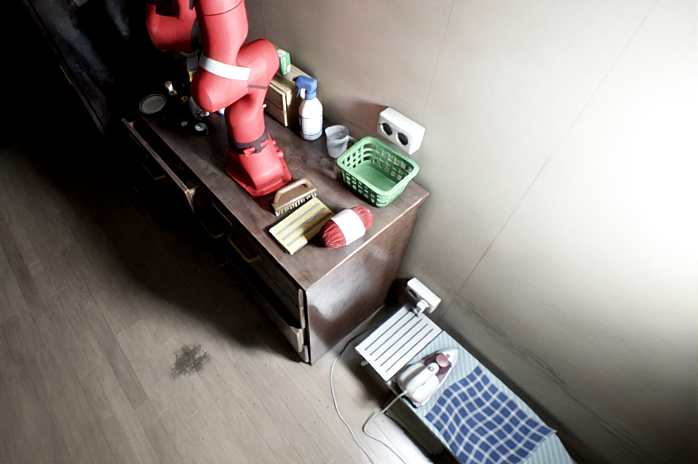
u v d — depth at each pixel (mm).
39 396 1858
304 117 1274
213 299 1982
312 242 1138
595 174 761
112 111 1637
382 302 1789
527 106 793
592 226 827
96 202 2455
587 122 720
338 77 1217
